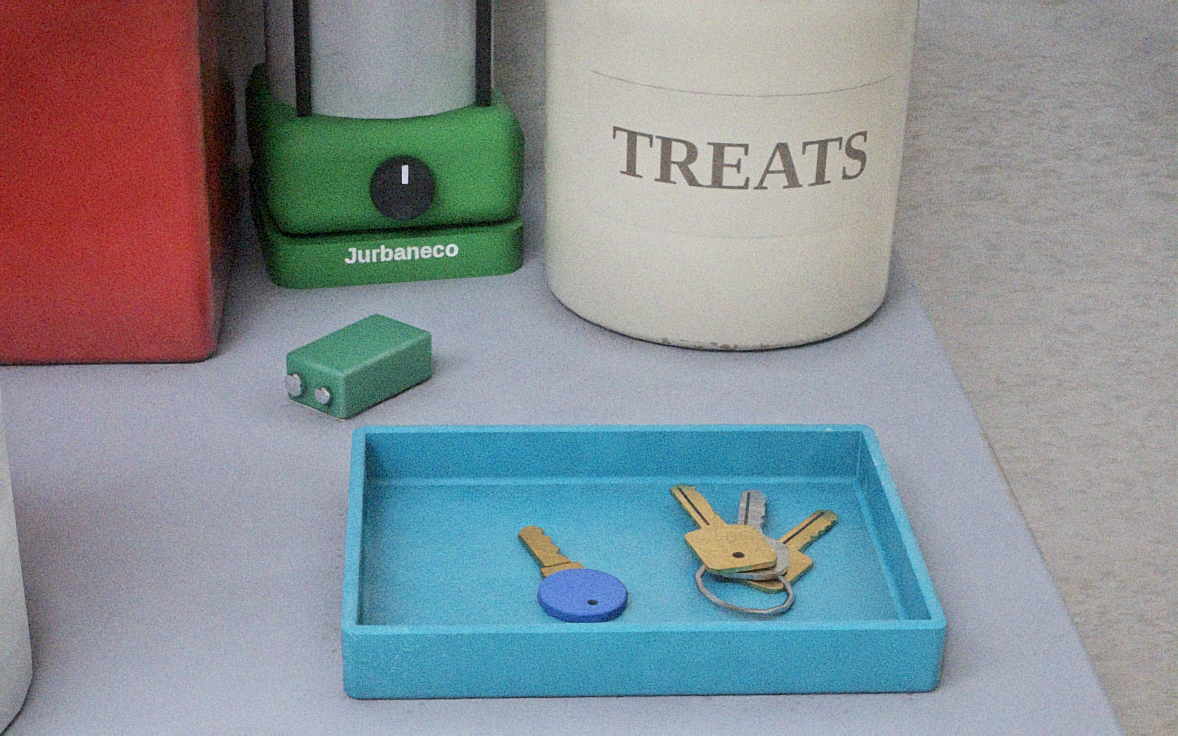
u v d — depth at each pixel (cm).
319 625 62.2
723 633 58.6
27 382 74.8
